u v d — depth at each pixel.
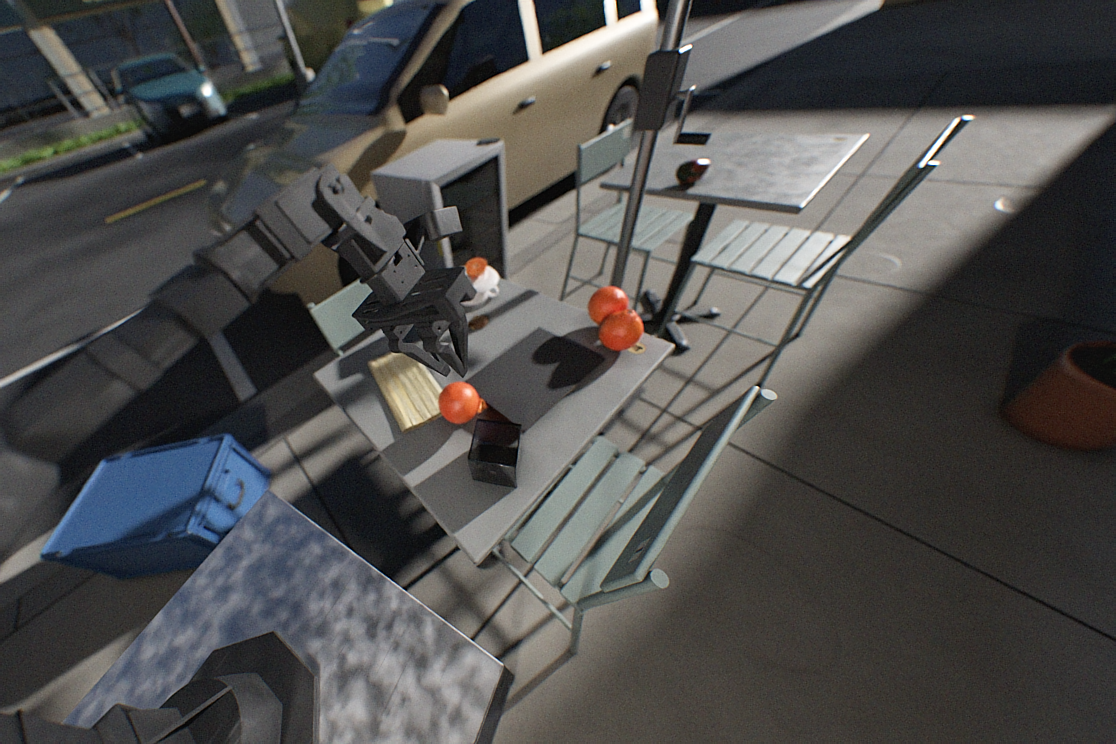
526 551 0.742
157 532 1.122
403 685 0.389
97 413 0.178
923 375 1.269
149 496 1.233
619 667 0.907
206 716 0.343
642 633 0.944
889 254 1.716
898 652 0.826
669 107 0.740
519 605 1.044
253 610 0.477
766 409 1.303
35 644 1.268
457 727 0.357
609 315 0.692
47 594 1.395
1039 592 0.845
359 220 0.260
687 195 1.106
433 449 0.641
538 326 0.814
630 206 0.915
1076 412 0.966
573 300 1.981
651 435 1.326
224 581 0.513
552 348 0.740
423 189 1.431
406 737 0.360
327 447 1.616
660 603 0.979
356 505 1.382
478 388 0.688
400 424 0.688
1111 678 0.739
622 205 1.715
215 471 1.249
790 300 1.645
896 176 2.157
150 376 0.192
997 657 0.790
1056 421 1.006
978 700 0.755
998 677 0.771
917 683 0.788
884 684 0.797
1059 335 1.266
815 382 1.337
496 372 0.713
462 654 0.397
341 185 0.251
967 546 0.929
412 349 0.359
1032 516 0.943
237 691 0.360
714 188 1.088
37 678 1.186
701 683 0.858
